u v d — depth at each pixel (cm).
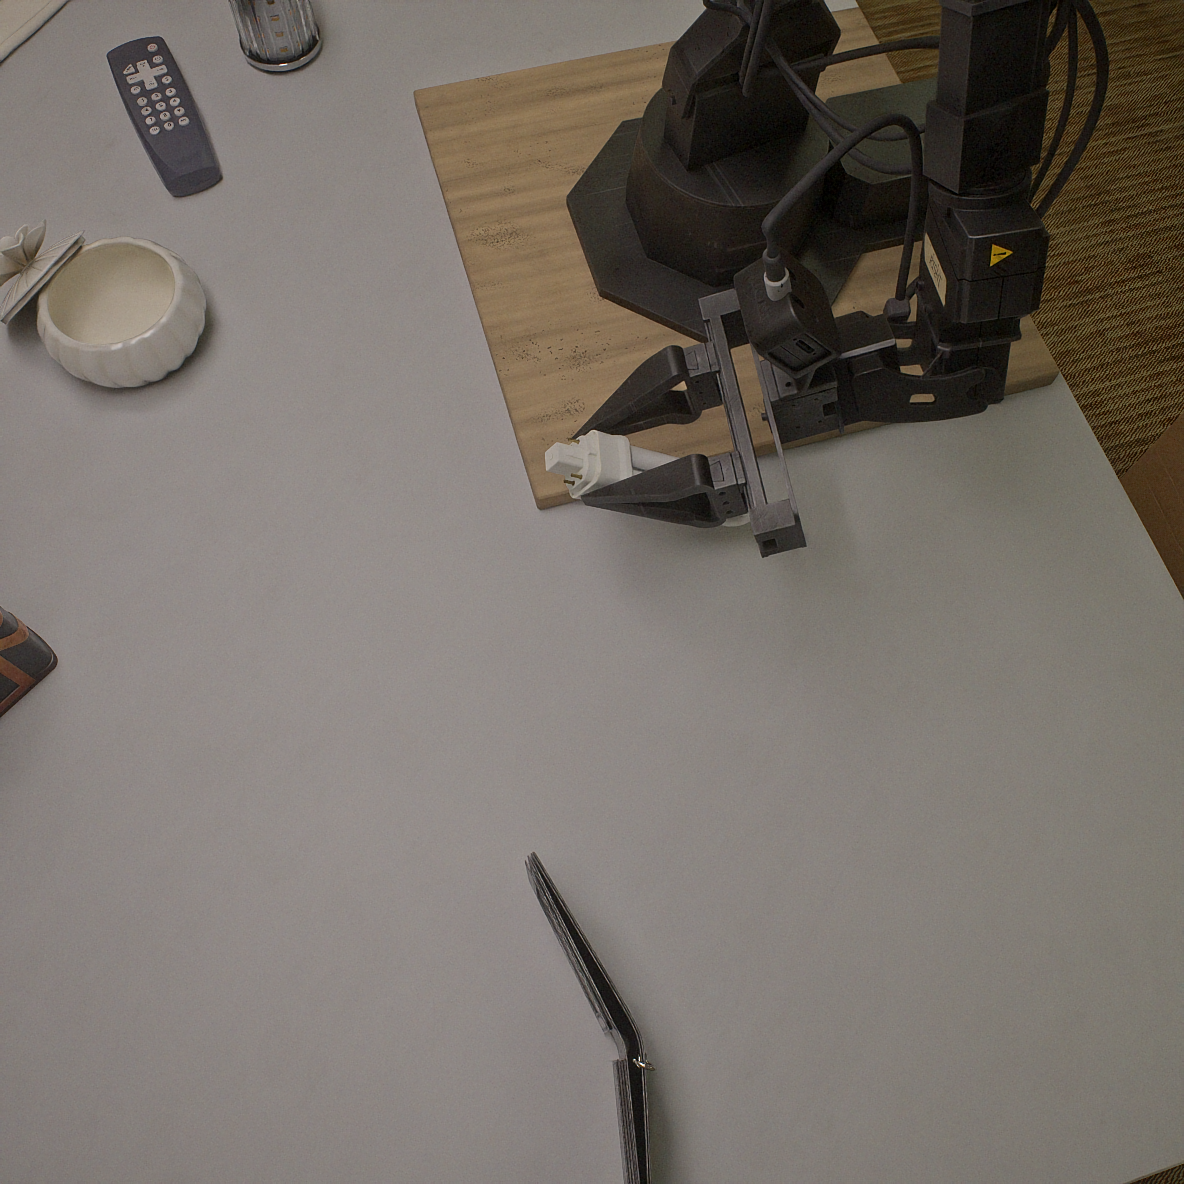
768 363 56.6
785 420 57.5
